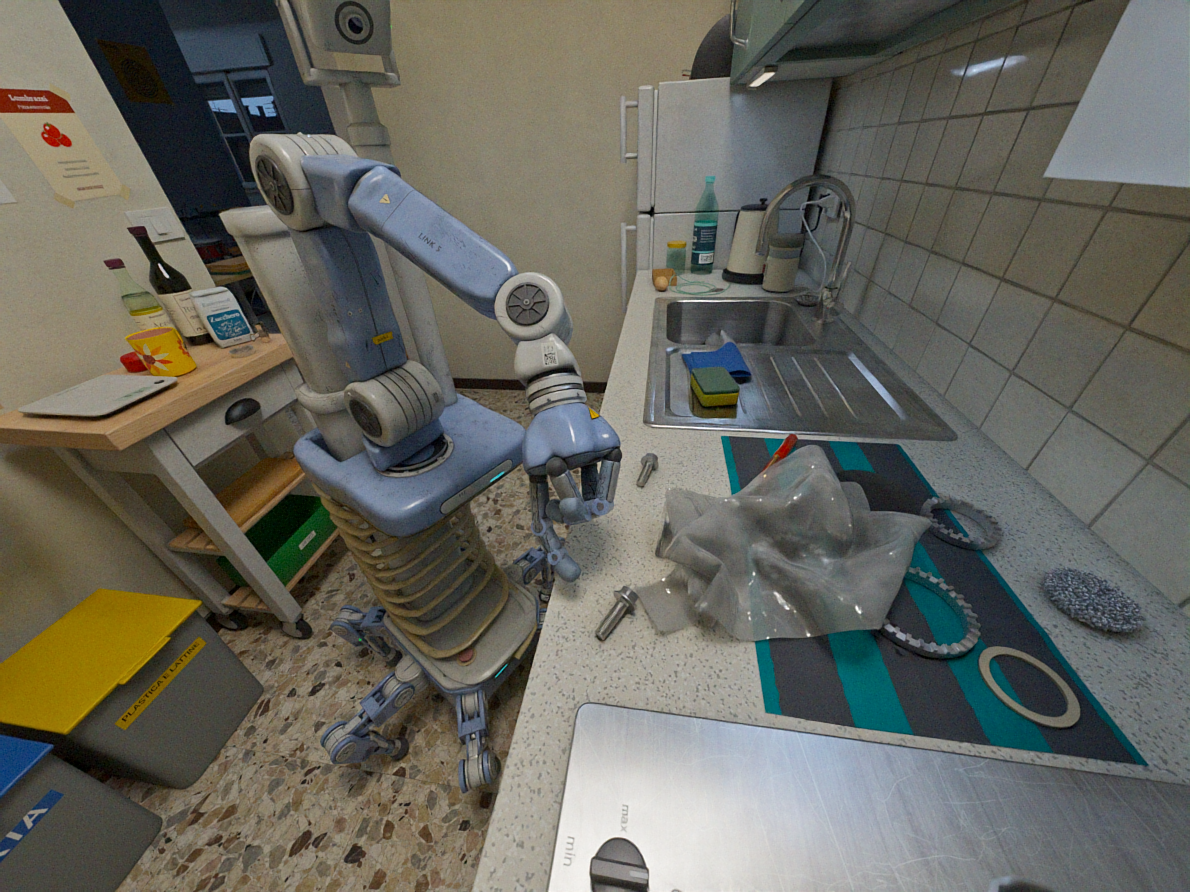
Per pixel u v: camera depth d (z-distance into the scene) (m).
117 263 0.996
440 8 1.712
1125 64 0.312
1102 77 0.328
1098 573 0.422
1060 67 0.534
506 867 0.265
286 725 1.134
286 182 0.461
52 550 0.991
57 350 0.983
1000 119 0.627
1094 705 0.325
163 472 0.921
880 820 0.271
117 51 3.668
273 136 0.452
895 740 0.312
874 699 0.335
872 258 0.993
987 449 0.596
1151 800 0.274
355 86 0.589
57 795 0.778
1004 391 0.596
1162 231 0.416
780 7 0.675
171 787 1.025
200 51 5.408
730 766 0.298
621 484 0.566
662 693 0.346
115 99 3.670
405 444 0.713
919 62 0.841
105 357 1.069
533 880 0.259
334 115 1.872
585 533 0.495
